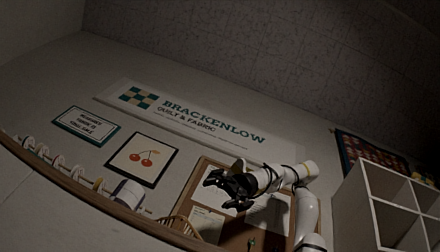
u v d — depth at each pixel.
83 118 1.431
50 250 0.377
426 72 1.907
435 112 2.015
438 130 2.068
